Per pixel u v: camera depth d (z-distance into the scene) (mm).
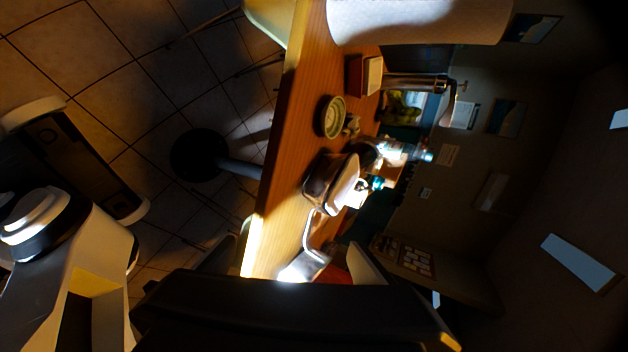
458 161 2688
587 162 1015
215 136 1017
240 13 749
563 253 1022
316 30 213
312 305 52
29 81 395
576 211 1062
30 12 288
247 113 1113
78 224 201
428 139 2799
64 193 214
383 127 3061
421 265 2464
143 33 549
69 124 430
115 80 579
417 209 3329
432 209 3135
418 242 3257
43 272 148
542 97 1535
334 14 205
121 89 610
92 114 582
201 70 791
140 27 529
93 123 598
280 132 265
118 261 239
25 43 331
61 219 190
